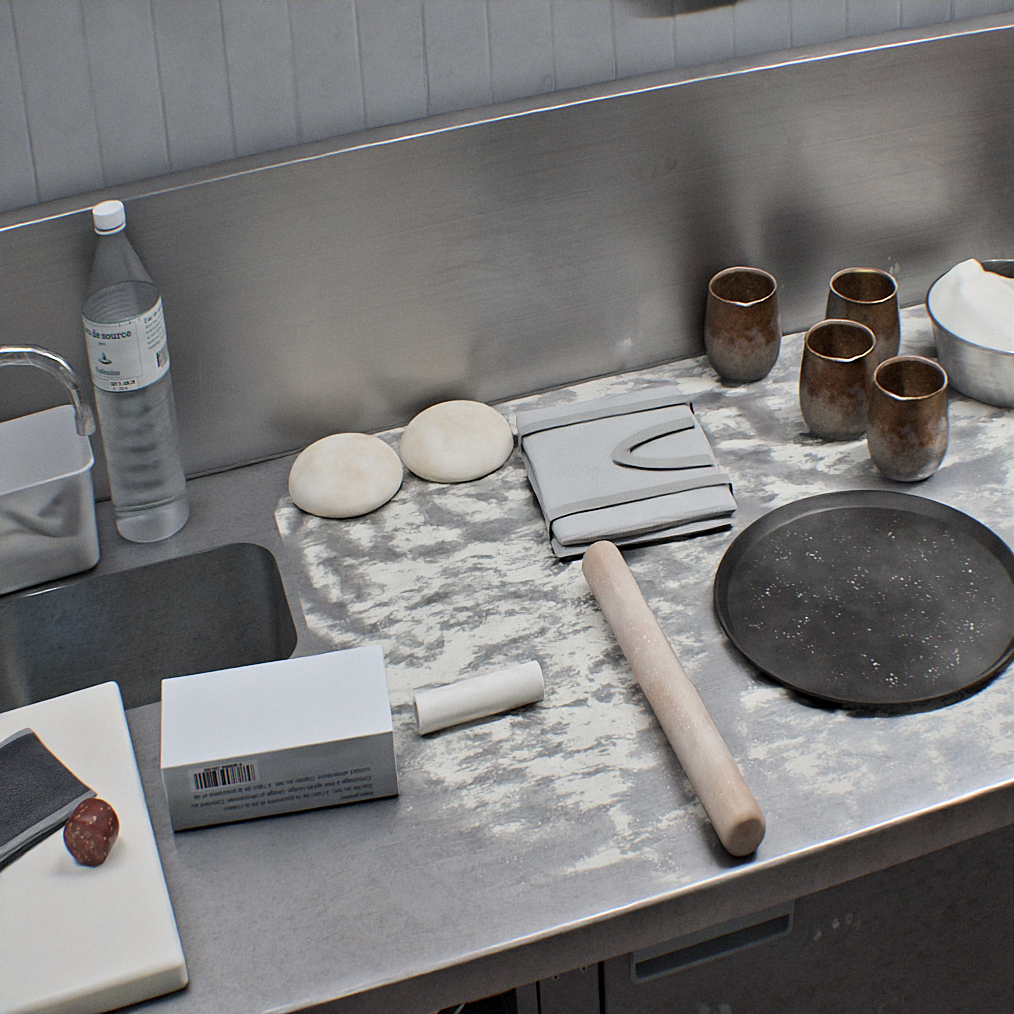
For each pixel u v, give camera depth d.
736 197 2.199
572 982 1.594
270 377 2.116
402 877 1.597
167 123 2.006
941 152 2.258
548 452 2.067
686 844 1.603
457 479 2.077
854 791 1.637
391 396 2.171
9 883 1.571
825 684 1.755
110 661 2.032
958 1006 1.764
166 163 2.024
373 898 1.579
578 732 1.732
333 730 1.653
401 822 1.653
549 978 1.584
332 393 2.147
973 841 1.675
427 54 2.064
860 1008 1.720
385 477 2.059
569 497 1.989
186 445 2.118
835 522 1.965
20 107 1.948
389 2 2.026
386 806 1.671
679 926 1.574
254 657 2.079
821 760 1.673
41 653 2.004
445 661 1.831
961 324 2.111
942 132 2.246
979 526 1.923
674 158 2.155
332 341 2.121
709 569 1.920
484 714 1.749
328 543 2.009
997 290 2.130
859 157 2.226
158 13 1.953
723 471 2.063
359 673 1.715
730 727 1.721
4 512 1.927
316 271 2.080
